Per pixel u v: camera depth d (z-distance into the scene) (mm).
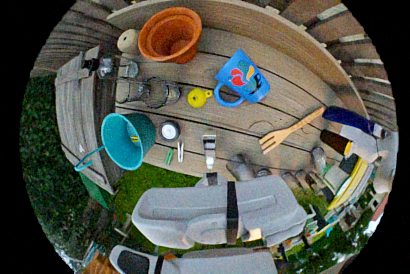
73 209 795
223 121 308
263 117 296
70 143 382
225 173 373
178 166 372
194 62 251
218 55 249
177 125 283
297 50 170
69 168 954
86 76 221
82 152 391
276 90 264
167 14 122
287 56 220
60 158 745
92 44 279
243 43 223
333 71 139
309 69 221
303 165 352
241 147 333
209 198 117
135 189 1646
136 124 230
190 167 371
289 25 103
